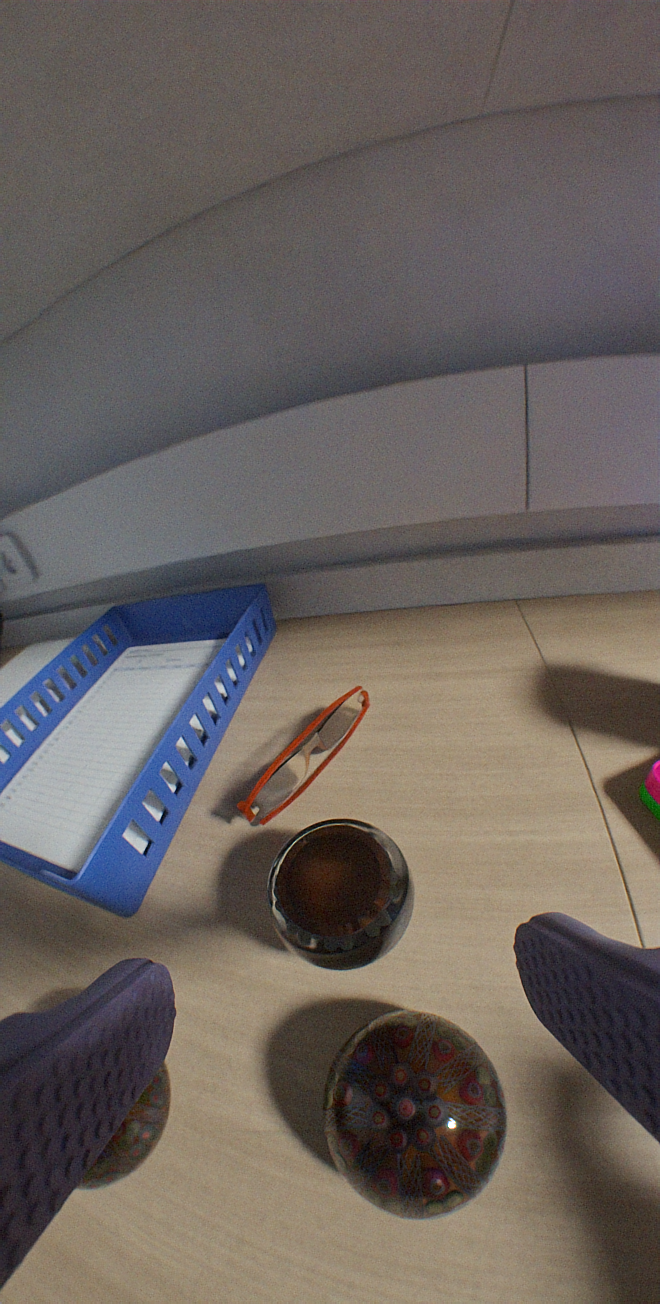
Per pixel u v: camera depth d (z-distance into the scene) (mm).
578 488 283
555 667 290
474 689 297
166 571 504
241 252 264
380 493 334
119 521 416
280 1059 127
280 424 316
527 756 231
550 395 248
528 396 254
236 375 336
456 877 181
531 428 267
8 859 243
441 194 208
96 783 295
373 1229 70
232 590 442
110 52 85
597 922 139
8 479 467
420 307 266
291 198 230
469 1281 51
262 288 282
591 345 246
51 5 56
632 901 141
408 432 296
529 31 91
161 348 330
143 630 517
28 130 110
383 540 409
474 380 258
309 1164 91
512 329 258
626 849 162
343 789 250
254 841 231
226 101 133
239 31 90
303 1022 139
